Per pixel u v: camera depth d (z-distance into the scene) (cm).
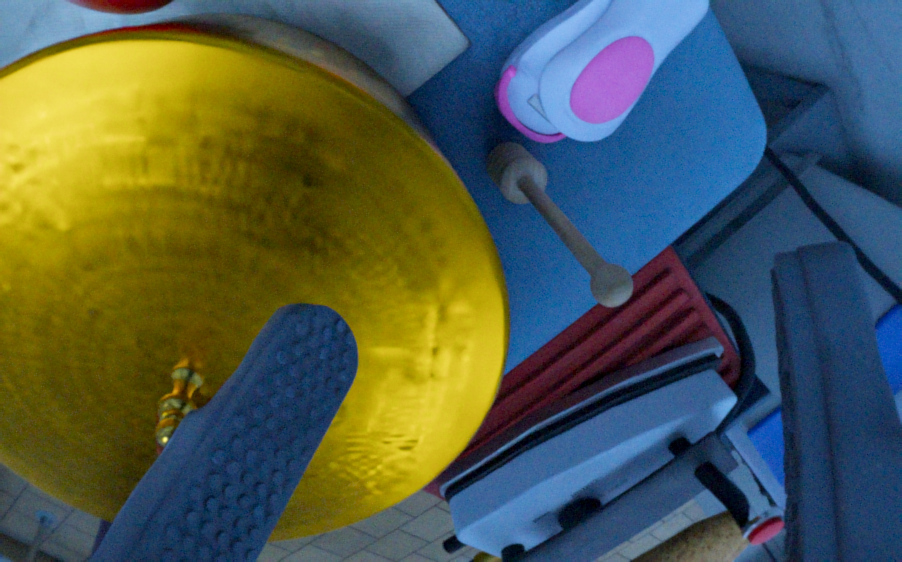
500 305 16.2
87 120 11.1
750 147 24.9
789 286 5.8
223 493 8.9
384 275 14.9
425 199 13.9
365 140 12.8
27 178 11.4
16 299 13.0
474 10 19.6
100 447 16.5
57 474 16.9
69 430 15.9
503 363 17.5
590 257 15.2
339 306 15.2
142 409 15.9
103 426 16.0
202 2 17.4
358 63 17.6
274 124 12.1
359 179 13.3
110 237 12.7
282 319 11.2
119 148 11.6
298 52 12.2
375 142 12.8
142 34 10.4
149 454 17.0
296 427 10.6
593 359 33.0
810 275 5.7
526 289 27.0
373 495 20.2
